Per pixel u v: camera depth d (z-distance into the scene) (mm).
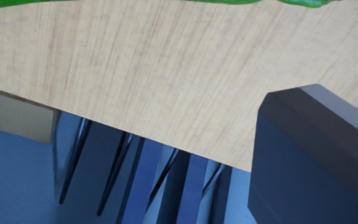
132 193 908
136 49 221
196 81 228
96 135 1386
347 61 205
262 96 227
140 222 884
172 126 254
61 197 1177
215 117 243
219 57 216
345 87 215
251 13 197
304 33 199
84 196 1291
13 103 1176
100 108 254
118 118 257
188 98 237
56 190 1282
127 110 251
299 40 202
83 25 217
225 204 1341
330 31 196
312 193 67
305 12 192
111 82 239
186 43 213
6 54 238
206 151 263
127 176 1348
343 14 190
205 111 241
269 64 213
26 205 1245
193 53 217
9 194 1249
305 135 68
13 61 241
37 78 246
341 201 62
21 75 247
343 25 194
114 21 212
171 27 209
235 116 240
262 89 224
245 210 1383
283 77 217
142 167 938
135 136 1414
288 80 218
